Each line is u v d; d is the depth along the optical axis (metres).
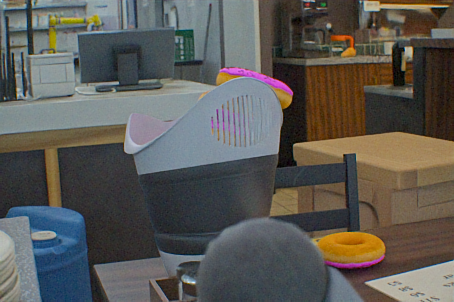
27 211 1.819
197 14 5.931
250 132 0.856
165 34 2.460
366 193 1.592
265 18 4.643
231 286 0.304
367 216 1.609
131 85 2.450
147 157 0.872
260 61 4.679
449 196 1.581
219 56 5.434
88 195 2.204
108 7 12.813
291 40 5.192
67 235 1.694
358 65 4.937
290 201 4.621
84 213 2.209
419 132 3.301
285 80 5.187
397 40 3.738
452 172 1.541
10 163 2.113
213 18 5.494
